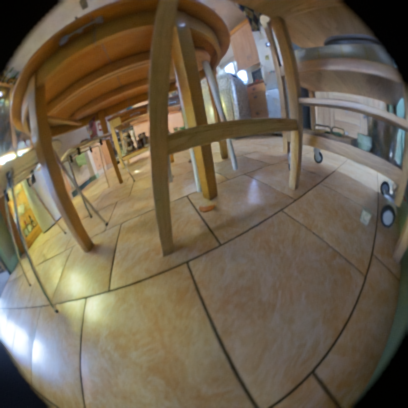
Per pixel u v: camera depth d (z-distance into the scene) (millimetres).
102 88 516
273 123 271
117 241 437
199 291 248
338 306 120
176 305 228
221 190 579
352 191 342
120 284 281
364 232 190
